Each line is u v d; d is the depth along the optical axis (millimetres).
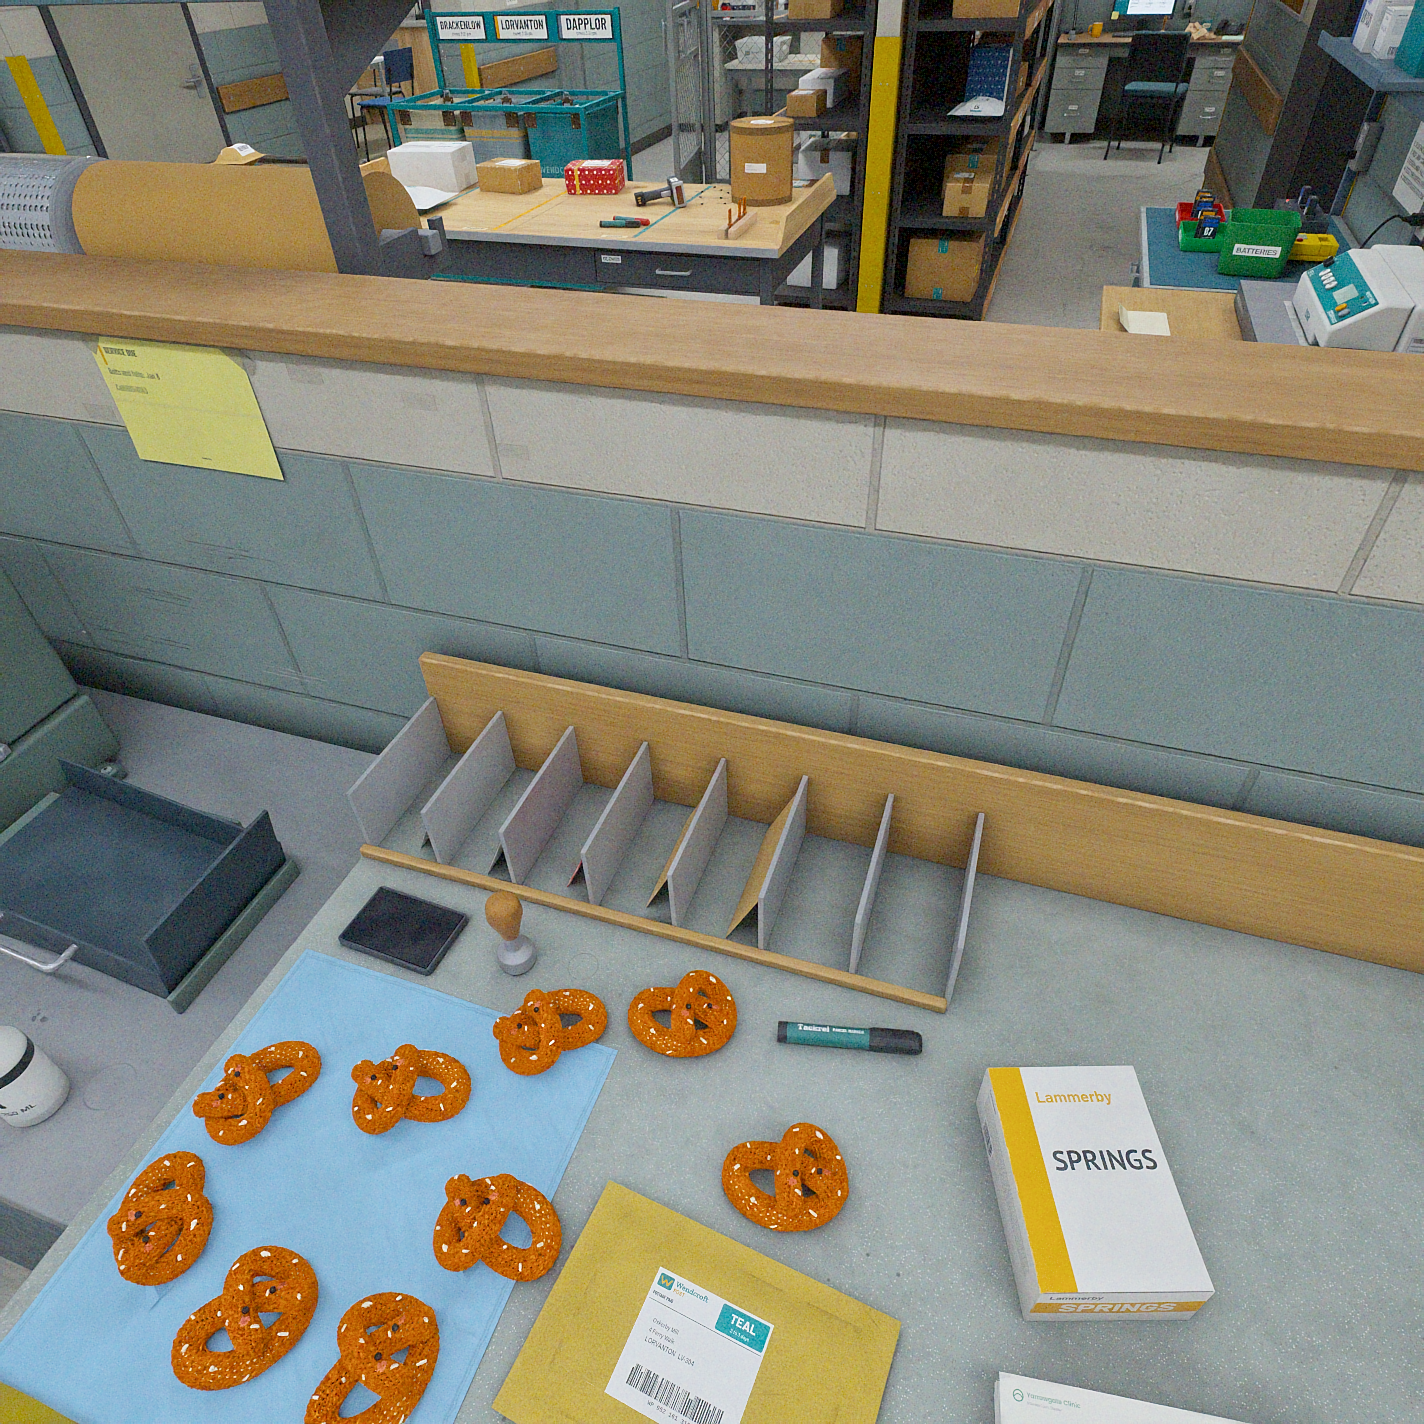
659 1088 885
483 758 1137
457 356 890
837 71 4738
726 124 9146
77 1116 945
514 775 1215
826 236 4956
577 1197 812
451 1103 860
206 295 1022
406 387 947
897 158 4295
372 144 9218
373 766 1092
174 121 5459
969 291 4639
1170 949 982
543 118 4711
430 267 1220
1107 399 733
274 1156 847
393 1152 846
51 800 1205
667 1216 789
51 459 1201
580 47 6791
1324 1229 773
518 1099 880
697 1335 715
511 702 1145
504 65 6240
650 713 1076
